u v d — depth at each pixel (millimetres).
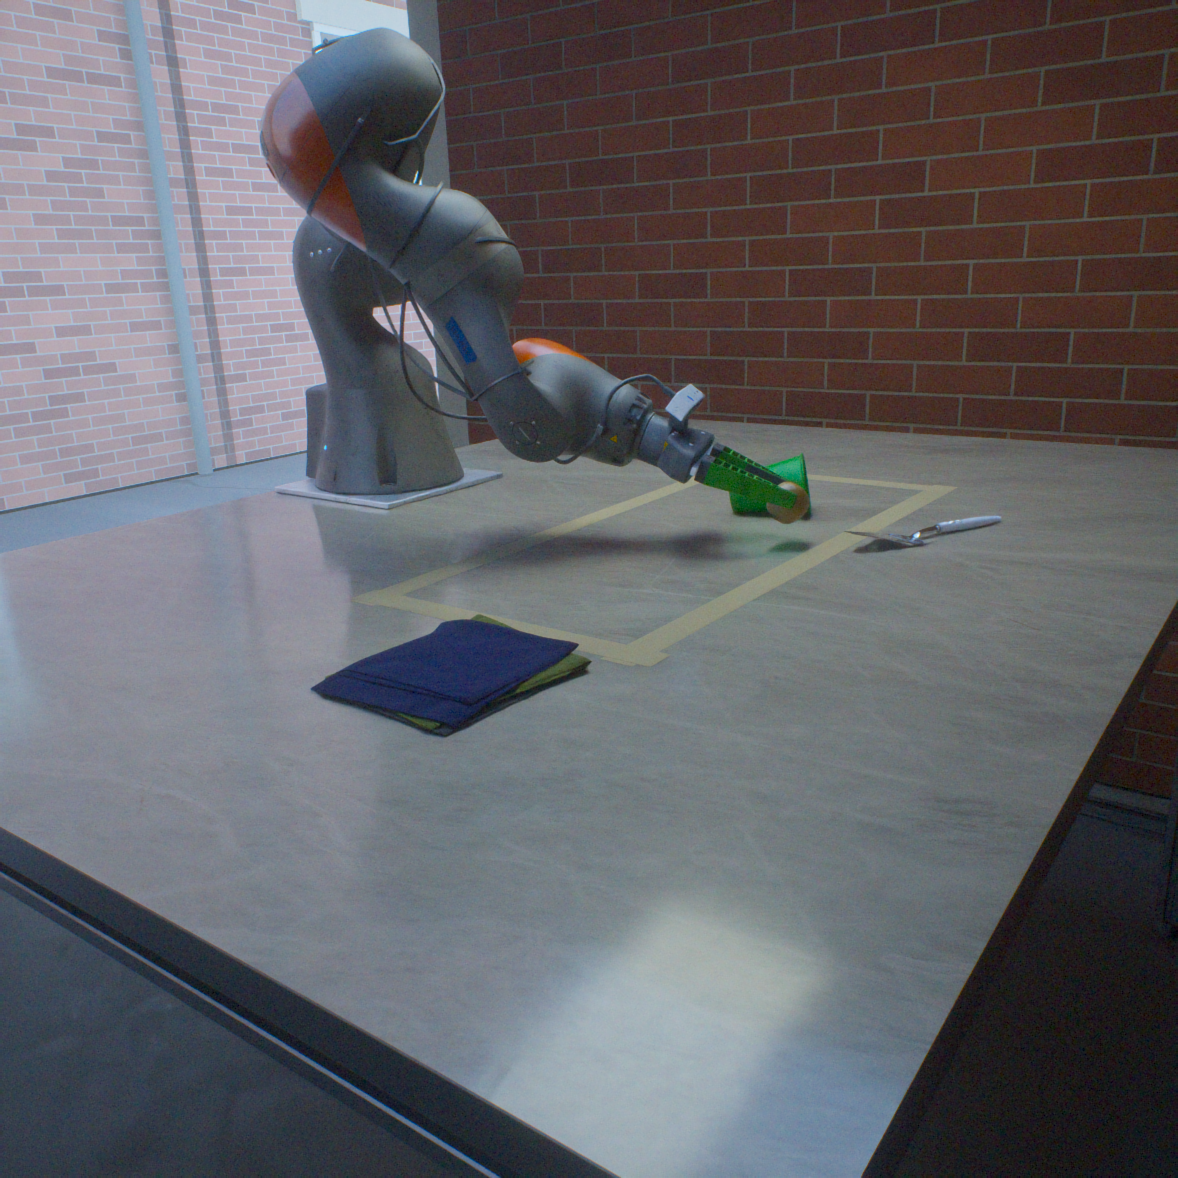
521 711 830
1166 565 1144
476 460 1908
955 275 2377
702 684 870
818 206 2517
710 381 2810
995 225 2302
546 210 2975
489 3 2907
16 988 1922
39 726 837
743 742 764
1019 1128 1539
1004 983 1836
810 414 2668
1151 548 1209
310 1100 1634
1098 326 2237
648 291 2850
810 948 536
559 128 2880
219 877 619
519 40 2882
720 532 1348
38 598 1172
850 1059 463
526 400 1216
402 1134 514
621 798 691
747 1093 446
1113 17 2085
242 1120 1602
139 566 1287
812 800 680
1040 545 1237
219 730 817
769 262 2626
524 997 508
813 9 2409
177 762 766
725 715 810
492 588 1149
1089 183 2179
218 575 1236
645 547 1291
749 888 588
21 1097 1669
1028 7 2163
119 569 1277
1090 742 747
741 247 2659
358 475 1602
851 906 569
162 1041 1772
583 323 3001
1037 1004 1784
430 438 1638
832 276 2542
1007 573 1136
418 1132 505
